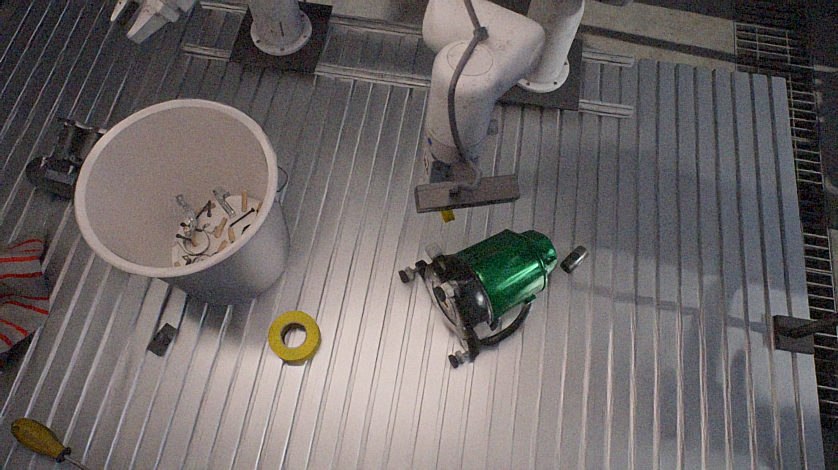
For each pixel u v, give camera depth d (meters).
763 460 0.901
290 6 1.084
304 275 1.011
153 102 1.146
